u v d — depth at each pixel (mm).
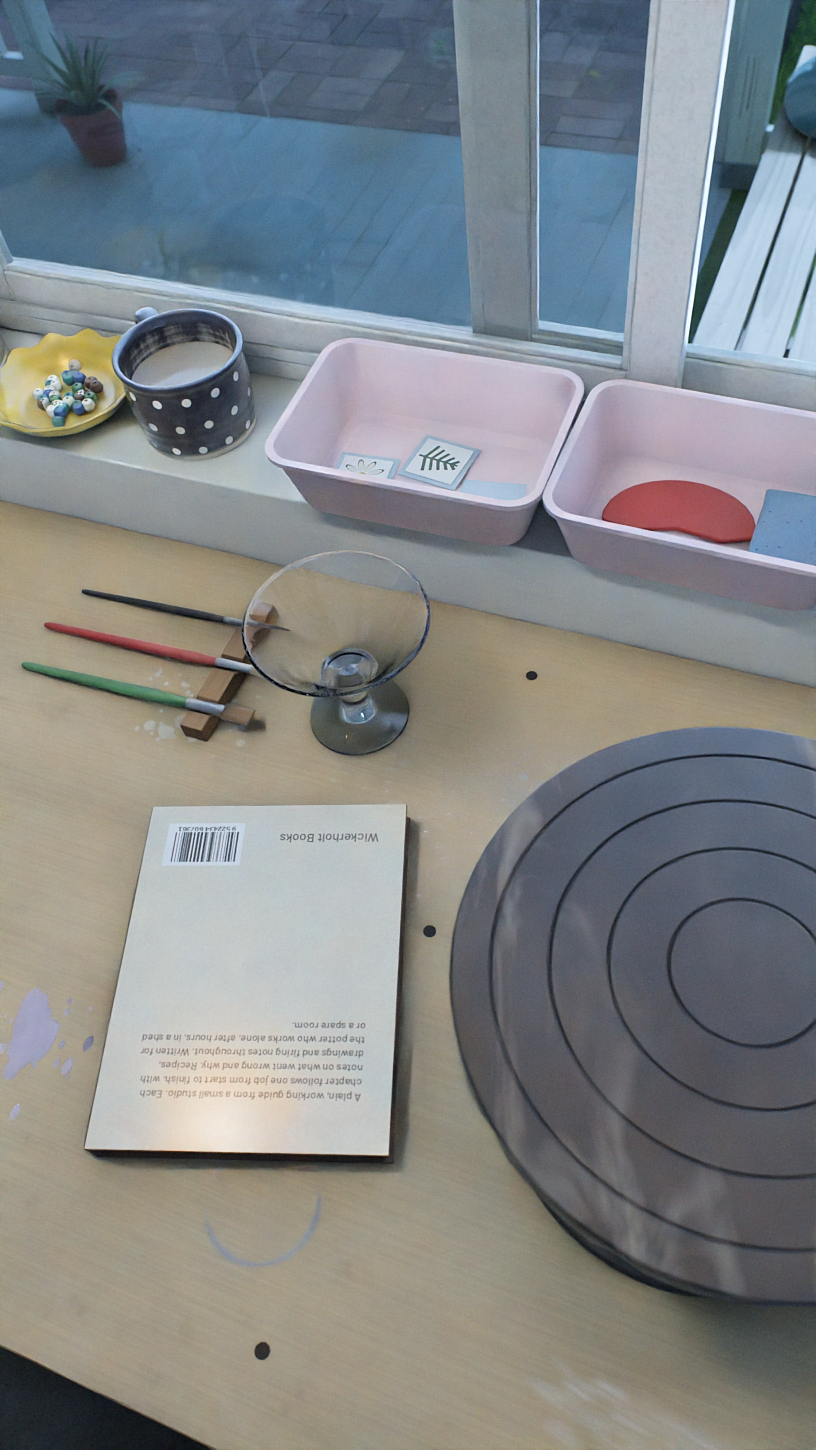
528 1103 429
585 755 737
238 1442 531
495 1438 523
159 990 645
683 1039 438
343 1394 539
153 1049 625
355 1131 589
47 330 927
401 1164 598
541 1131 422
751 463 745
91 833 737
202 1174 605
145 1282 576
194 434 800
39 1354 561
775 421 717
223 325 807
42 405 863
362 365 805
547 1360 539
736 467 751
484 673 784
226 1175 603
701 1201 403
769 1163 409
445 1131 606
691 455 758
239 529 848
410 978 659
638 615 760
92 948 689
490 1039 445
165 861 694
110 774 763
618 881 479
